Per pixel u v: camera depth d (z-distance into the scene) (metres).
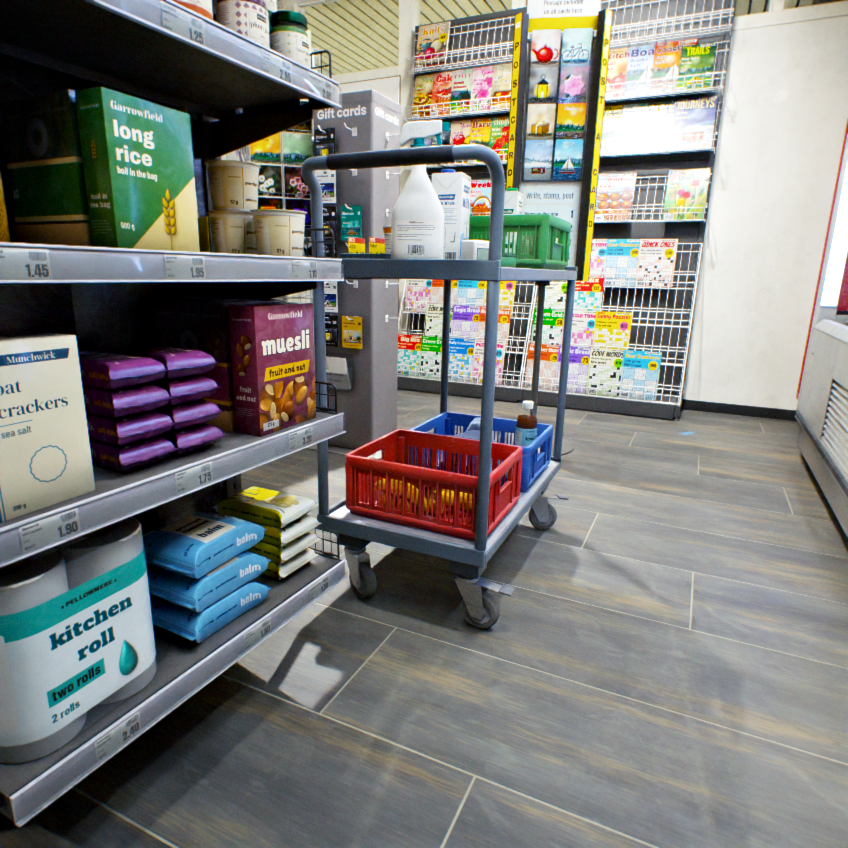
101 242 0.691
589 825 0.866
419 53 3.733
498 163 1.012
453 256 1.288
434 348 3.928
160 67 0.841
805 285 3.213
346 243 2.343
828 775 0.962
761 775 0.959
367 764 0.966
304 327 1.004
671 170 3.317
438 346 3.917
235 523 0.964
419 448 1.604
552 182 2.391
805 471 2.486
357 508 1.403
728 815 0.887
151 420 0.773
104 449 0.766
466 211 1.295
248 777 0.937
